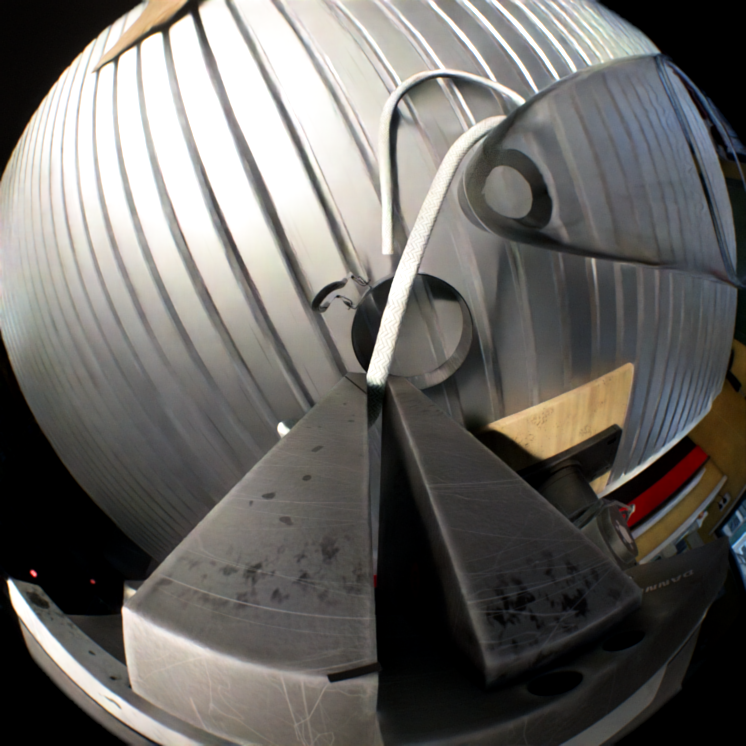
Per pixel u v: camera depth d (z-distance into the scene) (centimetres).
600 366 19.1
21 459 109.6
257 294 17.9
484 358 19.0
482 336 19.4
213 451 23.2
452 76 9.2
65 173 8.3
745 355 43.6
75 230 12.1
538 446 21.9
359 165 13.1
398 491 5.2
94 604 154.8
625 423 23.1
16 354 17.2
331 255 15.7
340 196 14.0
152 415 21.5
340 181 13.6
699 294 14.4
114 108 6.8
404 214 14.6
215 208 14.8
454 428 5.4
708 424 90.0
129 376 19.5
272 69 8.9
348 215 14.6
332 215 15.6
